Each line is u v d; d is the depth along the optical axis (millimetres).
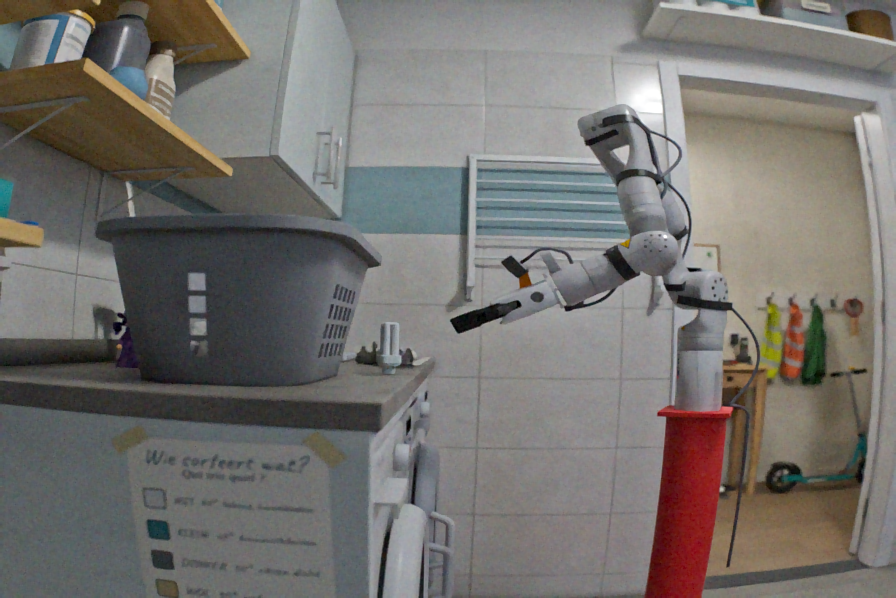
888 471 1856
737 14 1708
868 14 1742
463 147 1951
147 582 608
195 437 619
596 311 1907
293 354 765
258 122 1238
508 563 1862
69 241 1046
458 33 1982
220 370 734
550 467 1879
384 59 1980
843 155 3519
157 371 743
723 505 2934
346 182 1954
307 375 801
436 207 1941
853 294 3461
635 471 1871
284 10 1256
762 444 3420
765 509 2791
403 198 1945
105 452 620
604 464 1875
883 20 1732
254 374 742
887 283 1972
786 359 3378
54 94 718
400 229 1939
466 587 1859
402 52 1980
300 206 1746
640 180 1058
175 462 617
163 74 1053
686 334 1228
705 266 3492
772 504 2874
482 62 1970
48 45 688
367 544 607
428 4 1993
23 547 615
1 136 809
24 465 622
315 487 611
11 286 881
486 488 1881
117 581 610
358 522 609
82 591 610
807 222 3498
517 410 1894
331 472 613
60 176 993
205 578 606
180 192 1524
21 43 683
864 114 2041
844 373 3250
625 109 1101
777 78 1929
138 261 723
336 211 1862
